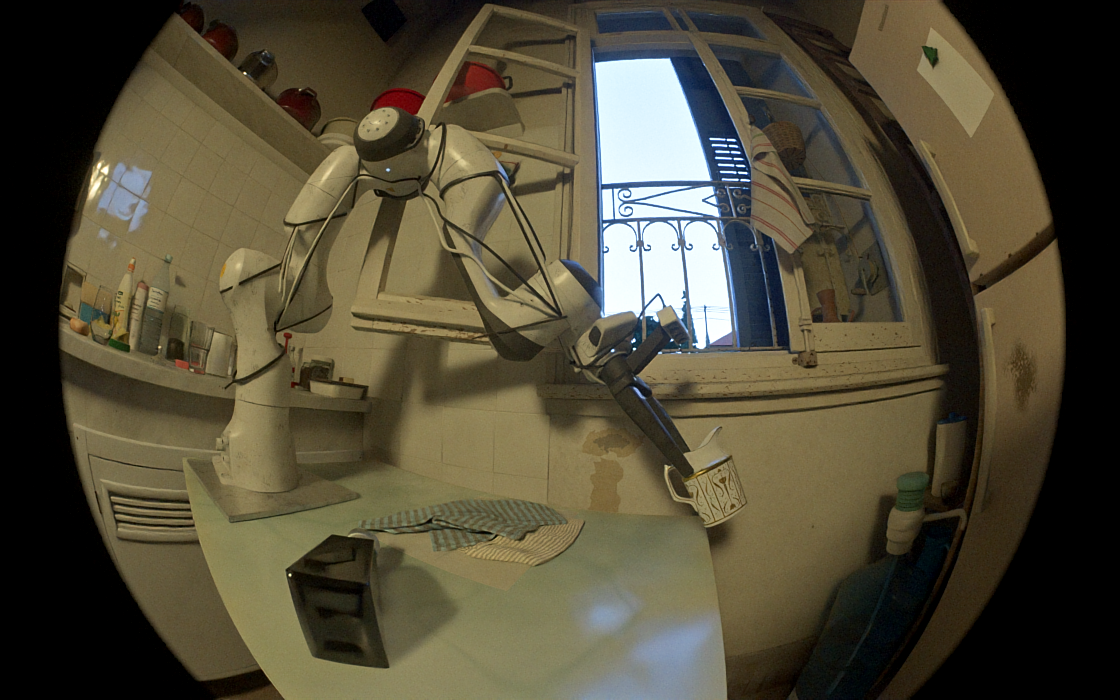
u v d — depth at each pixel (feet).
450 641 0.501
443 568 0.901
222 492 0.711
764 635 1.420
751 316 3.593
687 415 2.058
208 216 1.842
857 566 1.336
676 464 1.162
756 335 3.496
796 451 1.829
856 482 1.591
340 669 0.258
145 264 0.989
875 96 1.708
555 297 1.409
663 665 0.426
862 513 1.488
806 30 2.704
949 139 0.500
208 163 1.603
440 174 1.408
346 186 1.352
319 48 2.602
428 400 2.593
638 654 0.485
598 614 0.691
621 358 1.541
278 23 1.507
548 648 0.525
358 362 2.902
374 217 3.379
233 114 1.614
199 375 1.102
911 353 1.605
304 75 2.604
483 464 2.351
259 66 1.374
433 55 4.495
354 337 2.994
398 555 0.918
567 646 0.536
